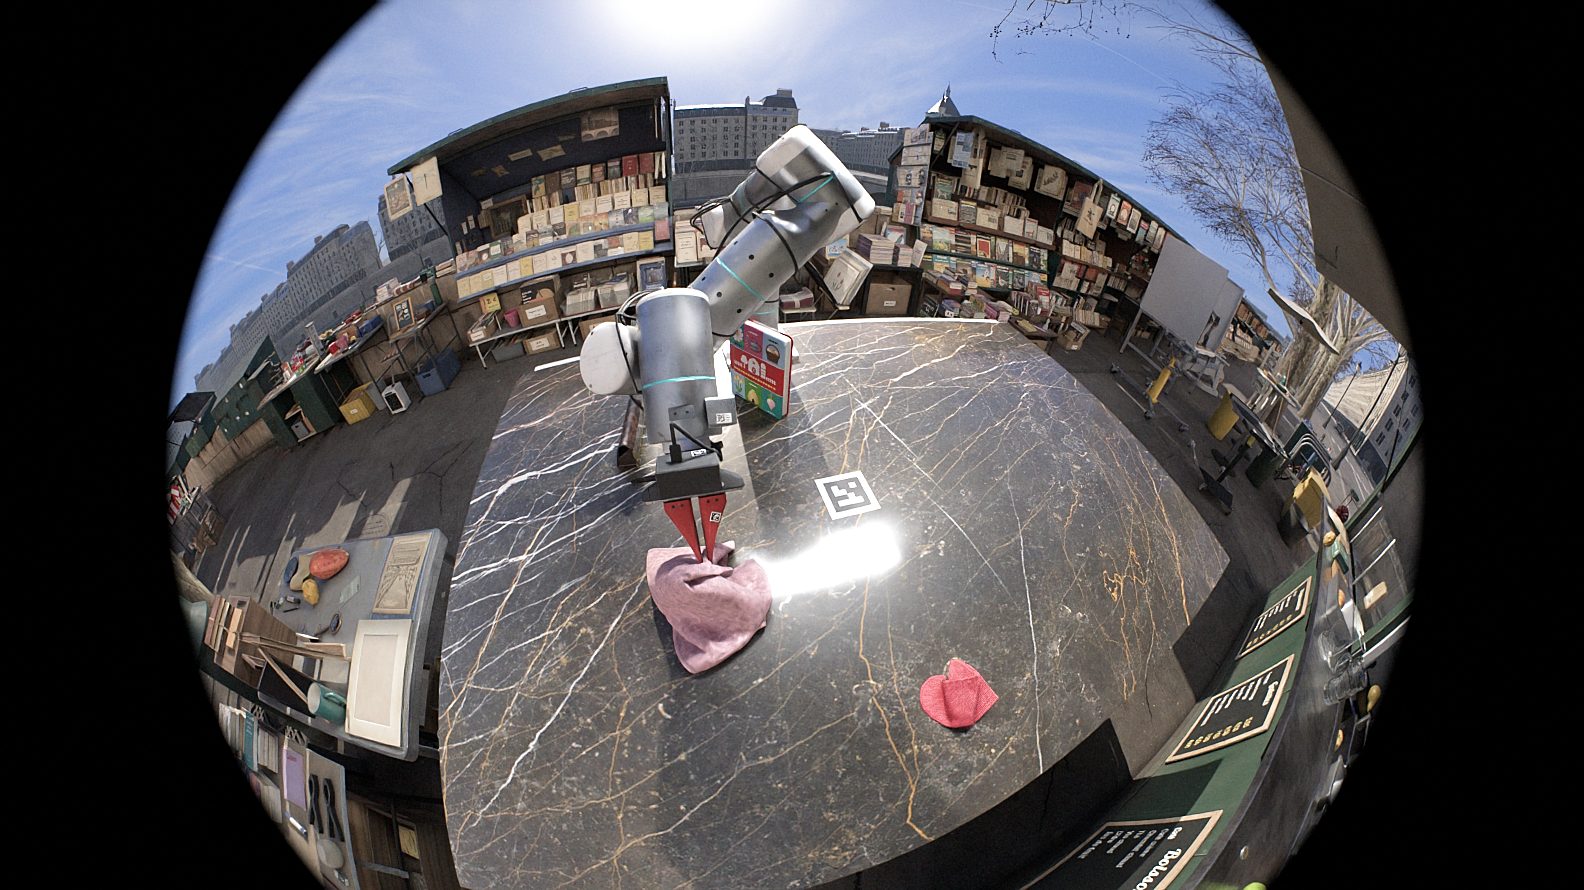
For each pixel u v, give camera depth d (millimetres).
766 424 838
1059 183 2316
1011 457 814
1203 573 572
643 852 283
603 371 444
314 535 1162
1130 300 3371
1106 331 3900
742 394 887
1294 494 1639
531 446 757
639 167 2448
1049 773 888
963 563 617
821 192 442
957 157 2238
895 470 763
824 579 590
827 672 487
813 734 424
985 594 575
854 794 365
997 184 3245
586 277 2557
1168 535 659
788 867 290
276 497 1222
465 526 589
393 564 584
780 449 787
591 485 691
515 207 2297
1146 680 1071
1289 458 2057
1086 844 553
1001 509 704
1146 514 707
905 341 1167
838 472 751
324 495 1404
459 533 1444
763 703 451
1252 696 512
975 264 3251
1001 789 350
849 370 1013
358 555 571
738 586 488
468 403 2183
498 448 747
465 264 2022
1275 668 487
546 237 2191
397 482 1607
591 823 297
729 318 517
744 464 752
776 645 512
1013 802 835
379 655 420
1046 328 2854
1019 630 526
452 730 327
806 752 406
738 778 375
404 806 462
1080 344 3317
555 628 488
